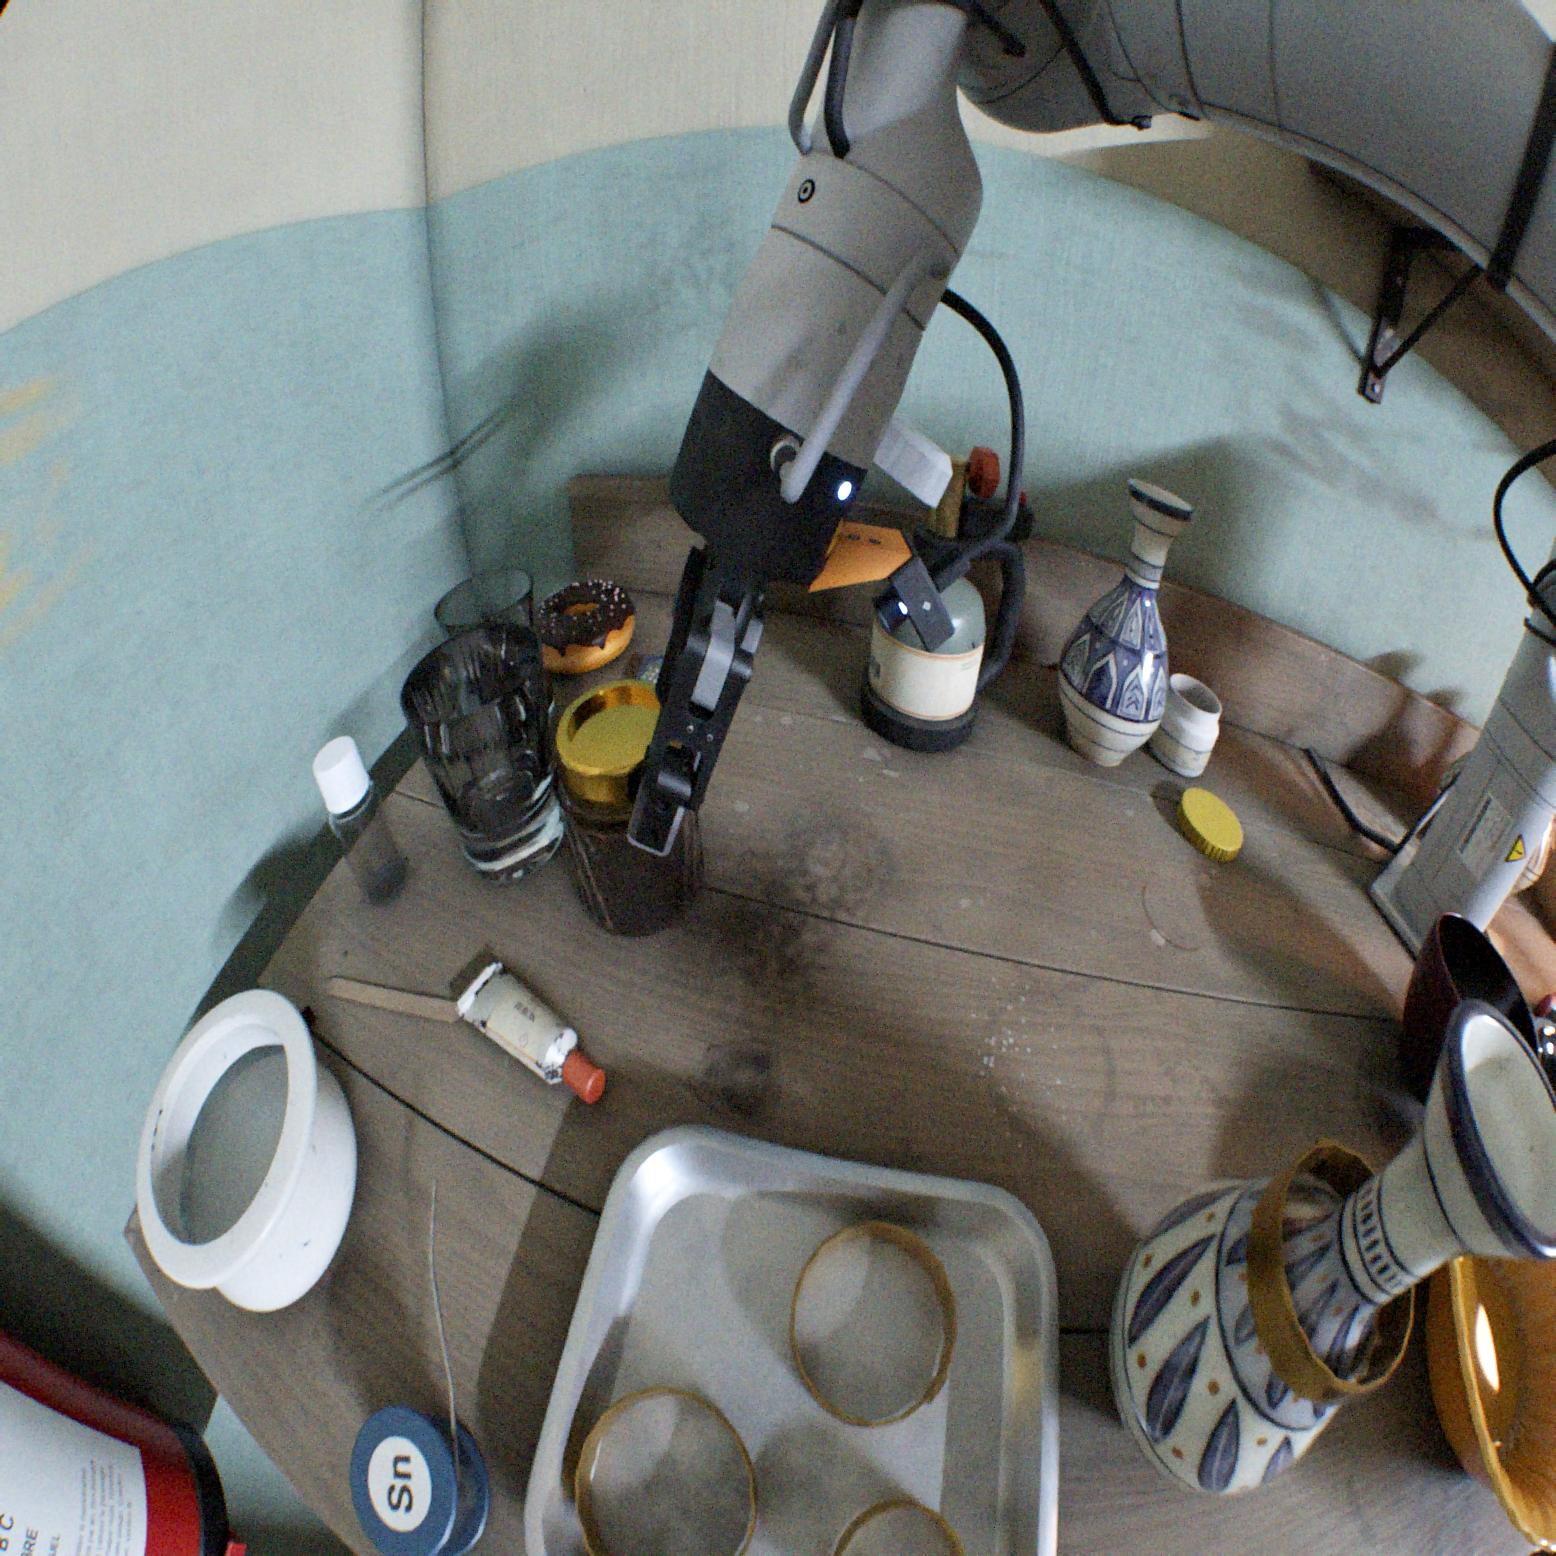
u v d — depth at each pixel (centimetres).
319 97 22.2
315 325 31.9
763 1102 25.1
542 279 43.6
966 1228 21.1
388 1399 13.9
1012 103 14.3
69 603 15.4
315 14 17.2
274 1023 17.4
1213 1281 12.3
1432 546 35.0
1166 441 41.1
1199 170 28.5
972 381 43.2
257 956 37.0
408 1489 10.5
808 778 40.1
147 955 24.6
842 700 46.8
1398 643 41.4
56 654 14.9
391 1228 18.4
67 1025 16.2
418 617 55.5
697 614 20.9
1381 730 45.1
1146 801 41.3
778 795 38.8
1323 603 43.0
